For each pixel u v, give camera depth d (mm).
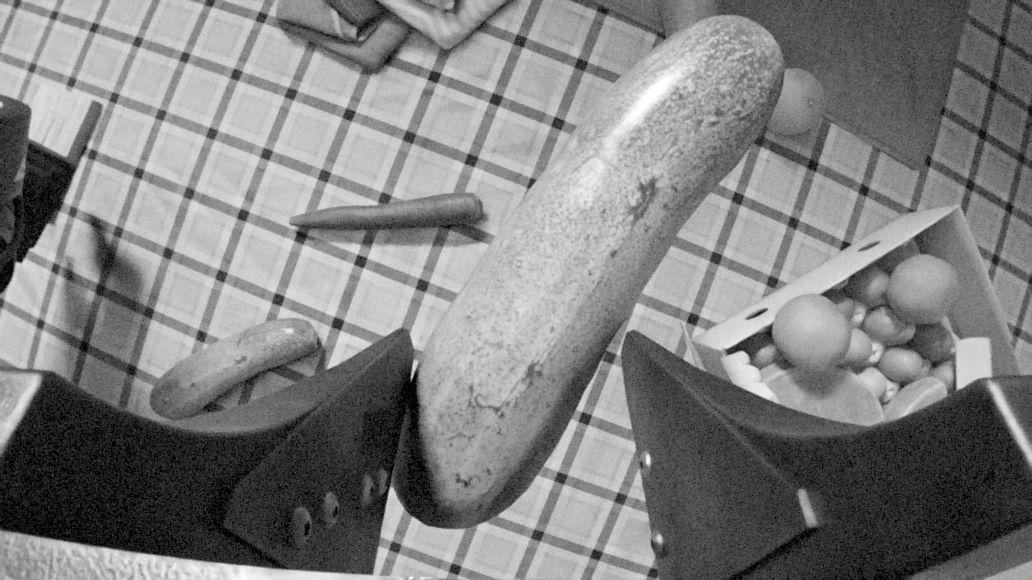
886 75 486
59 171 349
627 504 489
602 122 132
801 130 451
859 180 490
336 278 475
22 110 255
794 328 372
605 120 132
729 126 130
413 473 138
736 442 75
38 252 463
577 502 488
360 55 456
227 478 58
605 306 132
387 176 474
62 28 458
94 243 465
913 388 394
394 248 476
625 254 129
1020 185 497
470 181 477
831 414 397
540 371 130
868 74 485
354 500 101
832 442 54
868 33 484
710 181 136
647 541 491
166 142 466
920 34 486
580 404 485
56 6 456
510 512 486
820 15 482
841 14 483
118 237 466
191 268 470
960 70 492
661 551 113
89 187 464
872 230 492
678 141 128
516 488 141
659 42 480
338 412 91
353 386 99
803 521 57
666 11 442
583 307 129
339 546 93
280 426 71
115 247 466
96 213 464
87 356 467
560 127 479
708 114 127
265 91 468
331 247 474
